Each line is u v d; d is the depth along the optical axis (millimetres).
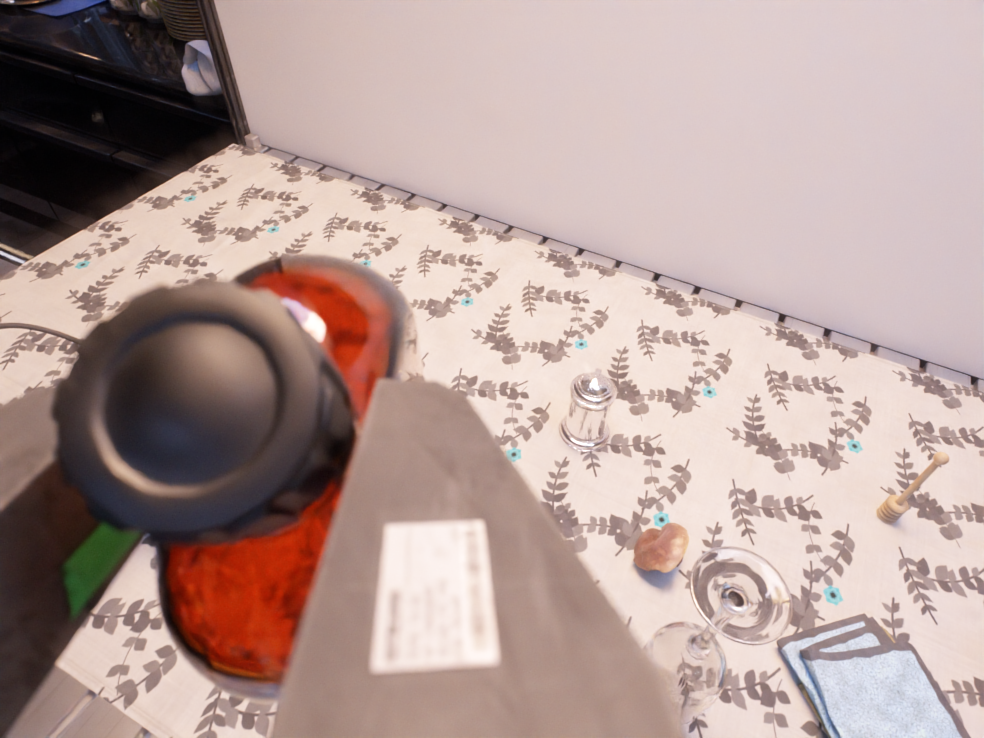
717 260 846
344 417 83
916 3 576
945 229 691
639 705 53
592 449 681
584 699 53
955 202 669
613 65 739
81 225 1836
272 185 1018
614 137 797
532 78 796
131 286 835
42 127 1562
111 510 68
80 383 70
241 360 72
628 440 695
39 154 1675
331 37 894
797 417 728
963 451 704
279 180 1029
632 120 772
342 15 862
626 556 600
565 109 803
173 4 1290
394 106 923
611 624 60
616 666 56
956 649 552
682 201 812
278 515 75
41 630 79
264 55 972
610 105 772
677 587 581
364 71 906
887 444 706
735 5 642
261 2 910
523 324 817
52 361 738
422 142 943
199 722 489
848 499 654
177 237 912
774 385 761
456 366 760
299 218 958
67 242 894
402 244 924
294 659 56
